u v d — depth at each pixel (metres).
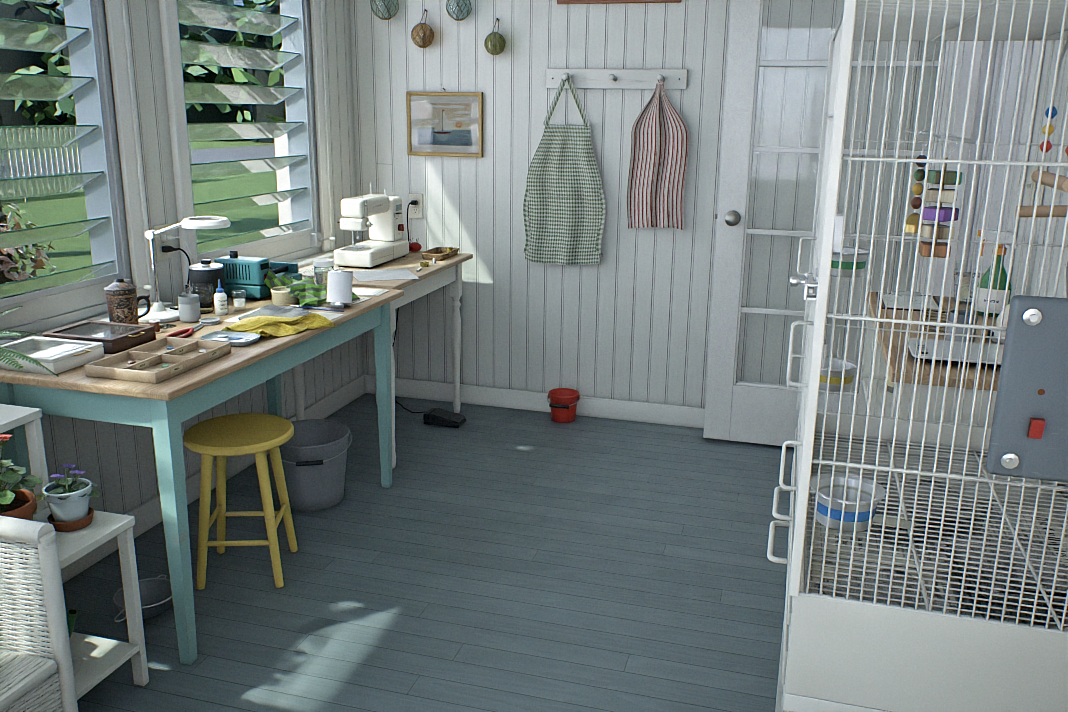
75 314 2.677
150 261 2.929
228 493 3.337
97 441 2.804
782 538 3.051
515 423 4.127
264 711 2.140
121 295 2.568
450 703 2.179
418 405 4.355
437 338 4.370
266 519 2.648
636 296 4.053
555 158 3.939
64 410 2.229
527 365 4.277
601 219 3.959
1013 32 1.437
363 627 2.492
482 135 4.056
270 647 2.393
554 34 3.873
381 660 2.344
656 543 3.002
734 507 3.284
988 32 1.446
